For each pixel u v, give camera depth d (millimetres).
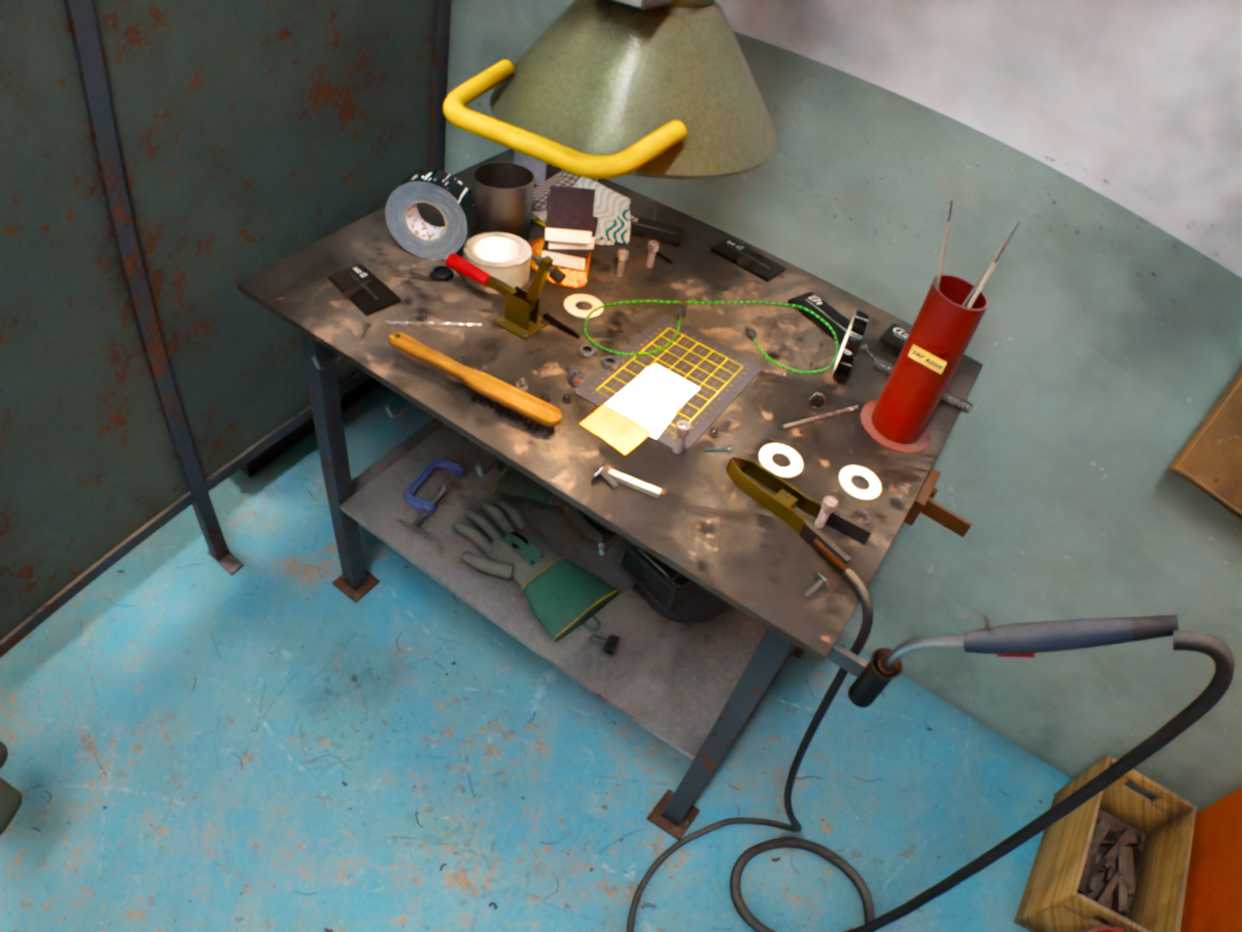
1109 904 1406
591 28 609
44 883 1223
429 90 1602
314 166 1459
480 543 1531
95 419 1304
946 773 1676
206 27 1072
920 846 1551
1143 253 1013
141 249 1214
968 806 1622
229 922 1267
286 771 1497
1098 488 1276
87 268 1135
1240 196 873
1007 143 1055
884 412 1088
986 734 1753
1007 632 776
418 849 1437
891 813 1600
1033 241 1119
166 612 1688
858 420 1124
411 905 1360
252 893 1316
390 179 1663
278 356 1663
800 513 988
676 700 1390
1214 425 994
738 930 1403
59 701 1486
